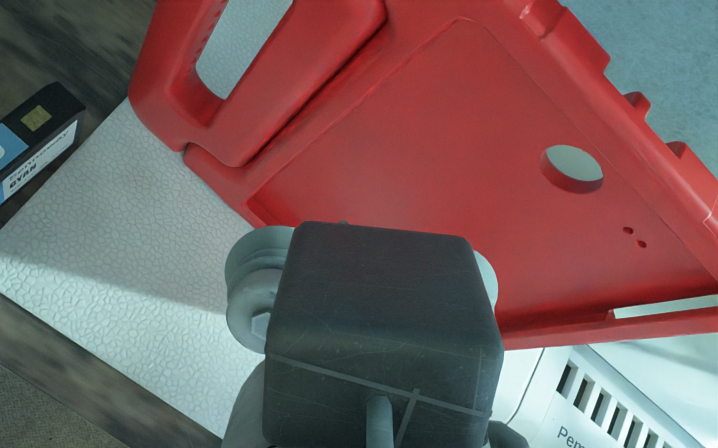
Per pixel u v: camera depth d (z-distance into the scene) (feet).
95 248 1.188
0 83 1.182
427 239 0.357
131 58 1.307
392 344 0.269
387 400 0.277
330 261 0.321
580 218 0.819
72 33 1.263
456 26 0.695
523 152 0.785
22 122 1.014
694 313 0.781
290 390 0.278
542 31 0.606
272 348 0.271
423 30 0.670
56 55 1.239
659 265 0.804
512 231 0.919
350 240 0.345
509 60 0.691
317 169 1.087
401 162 0.940
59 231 1.165
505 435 0.432
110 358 1.160
